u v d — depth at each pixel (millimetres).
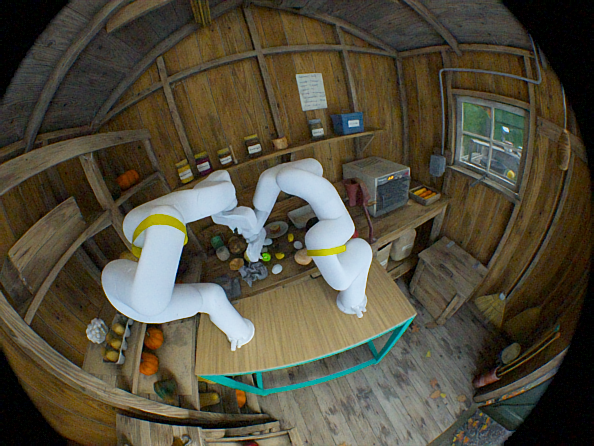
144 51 507
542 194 285
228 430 372
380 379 900
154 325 745
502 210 647
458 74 566
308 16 684
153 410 231
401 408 647
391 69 1010
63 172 437
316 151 1238
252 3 559
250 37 717
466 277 839
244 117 998
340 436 615
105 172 810
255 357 557
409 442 383
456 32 306
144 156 907
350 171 1178
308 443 614
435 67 701
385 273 729
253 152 942
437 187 1232
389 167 1043
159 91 746
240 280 940
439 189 1217
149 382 462
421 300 1236
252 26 650
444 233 1285
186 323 744
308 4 493
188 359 578
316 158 1265
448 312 906
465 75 520
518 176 458
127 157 863
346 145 1273
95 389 124
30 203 219
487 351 599
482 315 847
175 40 567
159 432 220
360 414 723
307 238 464
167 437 212
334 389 943
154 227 240
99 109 587
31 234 122
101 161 765
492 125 530
